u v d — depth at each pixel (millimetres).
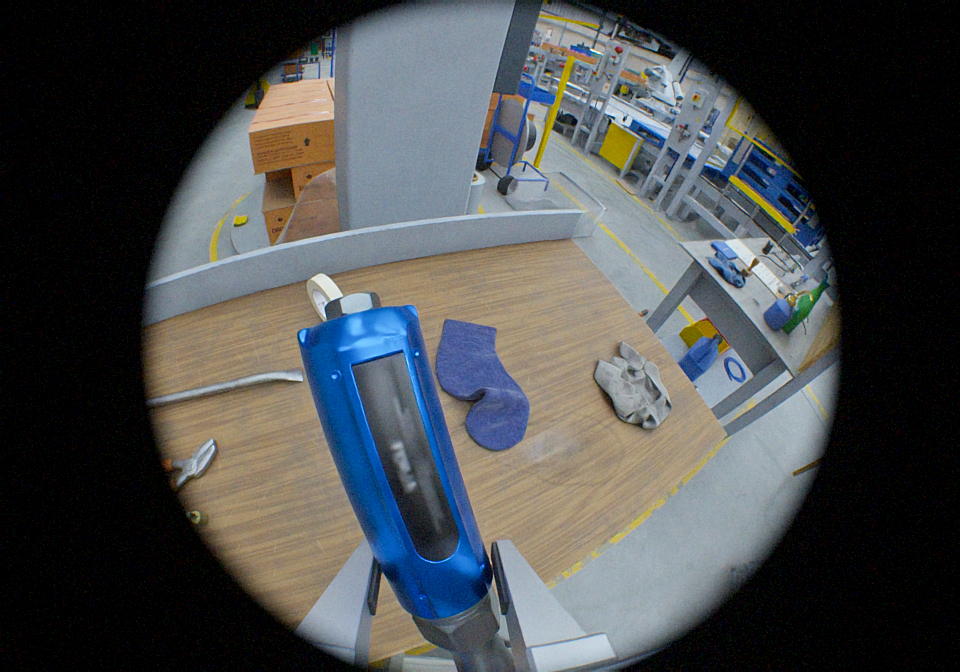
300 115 1107
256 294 490
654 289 2269
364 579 93
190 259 1501
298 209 1349
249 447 346
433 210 801
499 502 386
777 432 1690
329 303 99
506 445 430
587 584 1013
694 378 1323
